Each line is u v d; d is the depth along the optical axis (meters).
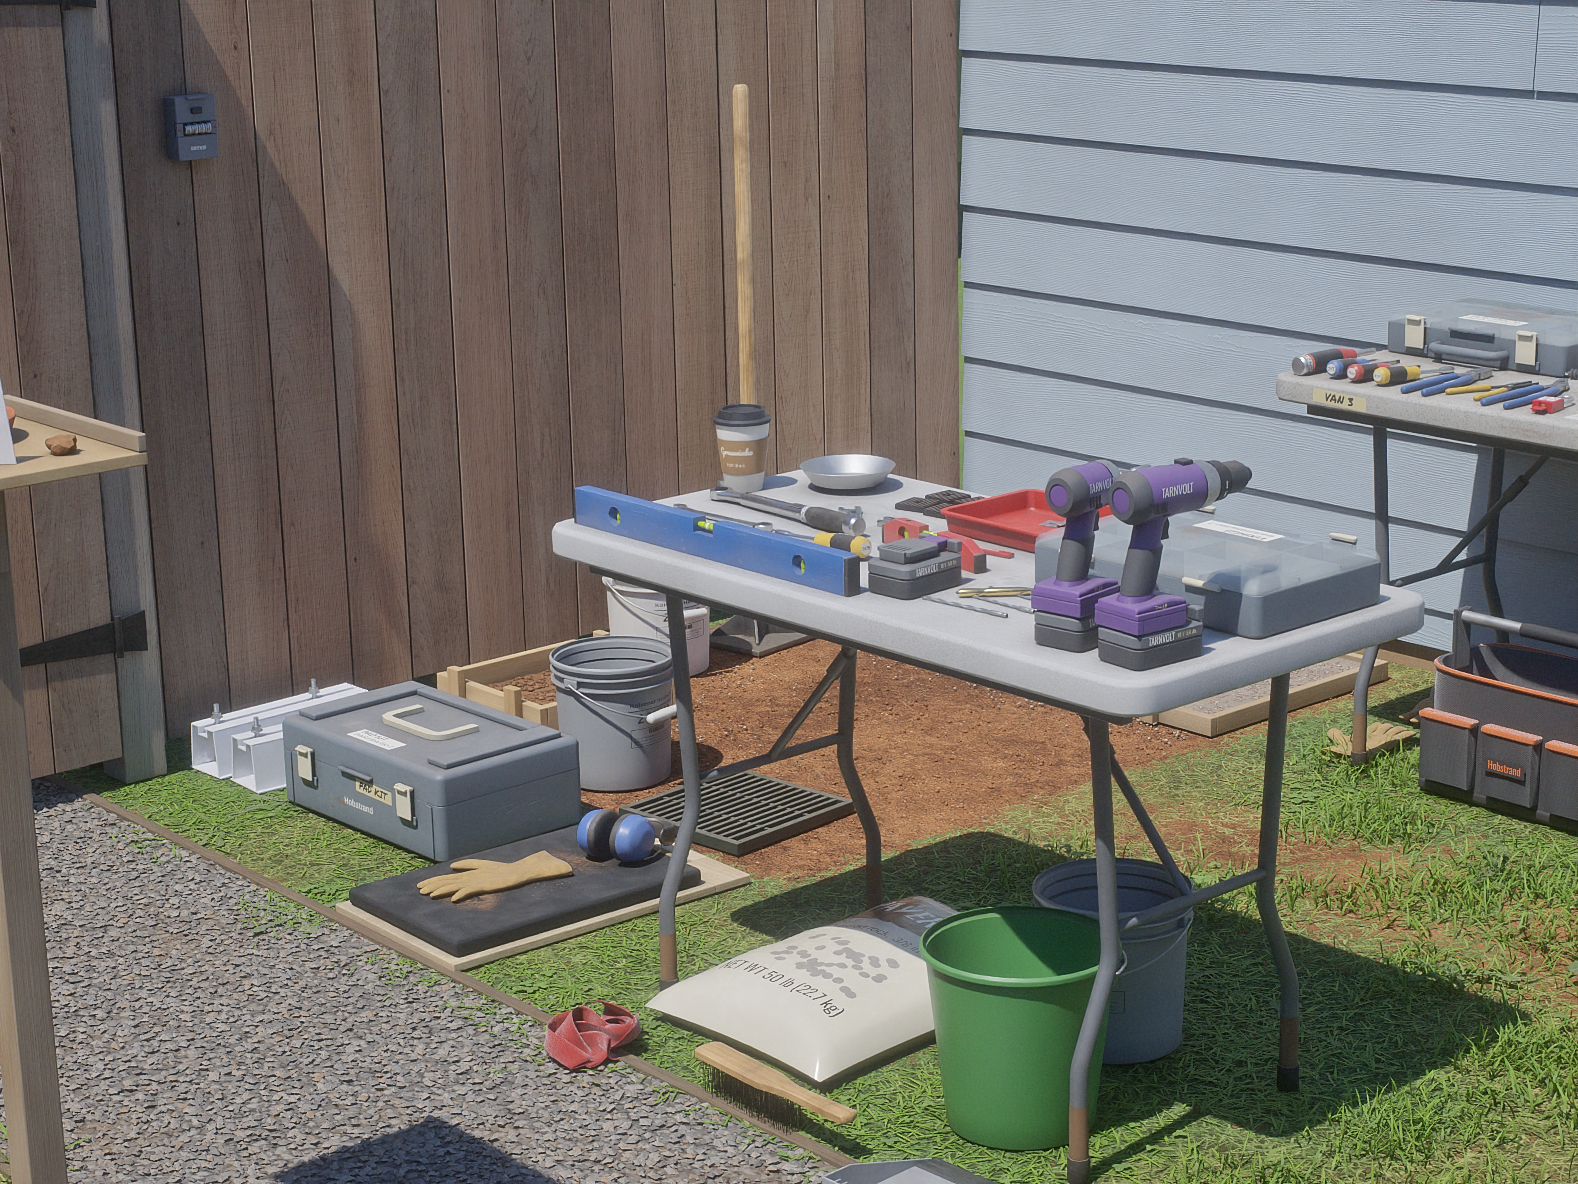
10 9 5.242
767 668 6.364
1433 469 6.112
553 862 5.042
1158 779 5.606
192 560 5.805
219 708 5.907
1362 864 5.143
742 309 6.365
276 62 5.727
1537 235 5.814
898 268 6.903
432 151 6.000
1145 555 3.693
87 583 5.548
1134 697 3.657
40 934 3.460
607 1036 4.402
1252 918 4.914
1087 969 4.017
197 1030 4.563
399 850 5.319
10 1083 3.498
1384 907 4.947
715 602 4.291
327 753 5.425
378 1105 4.295
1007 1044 4.032
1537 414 5.114
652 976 4.731
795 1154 4.110
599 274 6.331
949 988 4.053
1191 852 5.221
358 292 5.944
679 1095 4.303
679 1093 4.309
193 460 5.766
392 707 5.566
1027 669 3.767
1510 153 5.824
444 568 6.207
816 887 5.094
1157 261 6.571
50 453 3.278
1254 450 6.461
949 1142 4.125
